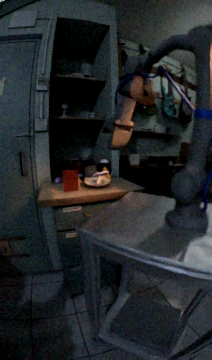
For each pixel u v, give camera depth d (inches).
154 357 10.74
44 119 29.41
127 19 45.89
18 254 33.75
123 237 10.63
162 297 28.65
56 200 21.90
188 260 7.36
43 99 29.10
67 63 45.05
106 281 31.31
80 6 24.45
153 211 15.09
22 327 18.47
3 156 28.45
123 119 18.17
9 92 25.80
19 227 32.71
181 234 10.34
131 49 65.43
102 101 41.15
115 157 38.31
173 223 11.66
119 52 39.98
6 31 20.47
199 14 30.01
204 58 7.45
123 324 16.64
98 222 13.08
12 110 27.08
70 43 37.55
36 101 28.65
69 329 20.58
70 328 20.88
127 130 19.69
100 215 14.52
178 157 74.32
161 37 56.71
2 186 29.55
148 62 12.81
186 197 10.16
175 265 7.39
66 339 17.86
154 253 8.53
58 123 42.08
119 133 19.29
